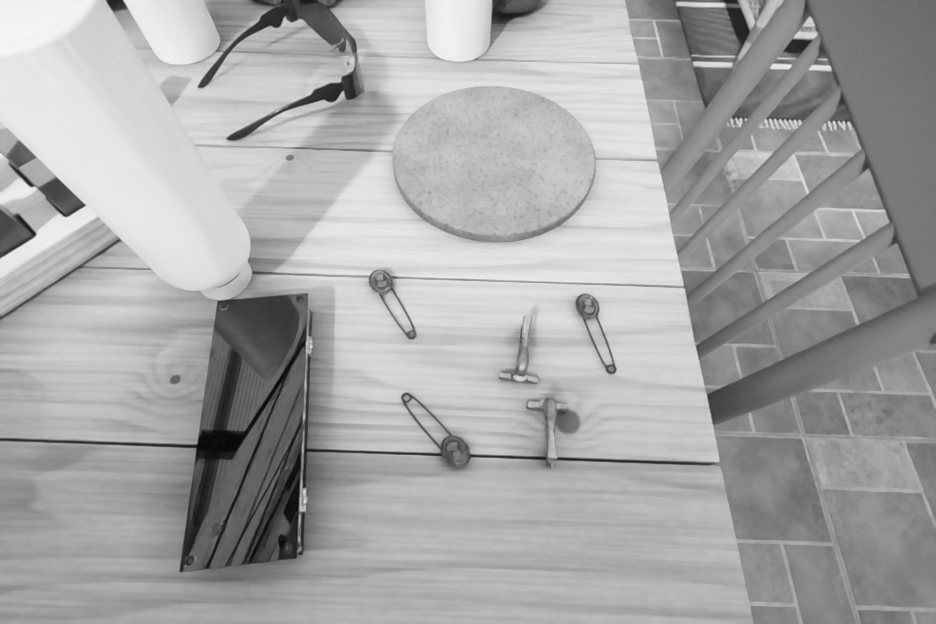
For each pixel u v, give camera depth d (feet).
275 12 1.684
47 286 1.291
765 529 3.348
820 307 4.173
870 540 3.324
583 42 1.811
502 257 1.359
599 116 1.628
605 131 1.595
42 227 1.248
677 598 0.980
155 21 1.581
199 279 1.116
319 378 1.187
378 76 1.707
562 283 1.332
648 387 1.187
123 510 1.043
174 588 0.977
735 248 4.446
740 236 4.510
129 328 1.242
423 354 1.220
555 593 0.981
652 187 1.485
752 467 3.540
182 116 1.602
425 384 1.183
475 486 1.075
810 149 5.042
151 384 1.174
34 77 0.666
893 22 1.126
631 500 1.065
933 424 3.706
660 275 1.338
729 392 1.443
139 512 1.041
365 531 1.030
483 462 1.099
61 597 0.967
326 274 1.331
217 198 1.040
